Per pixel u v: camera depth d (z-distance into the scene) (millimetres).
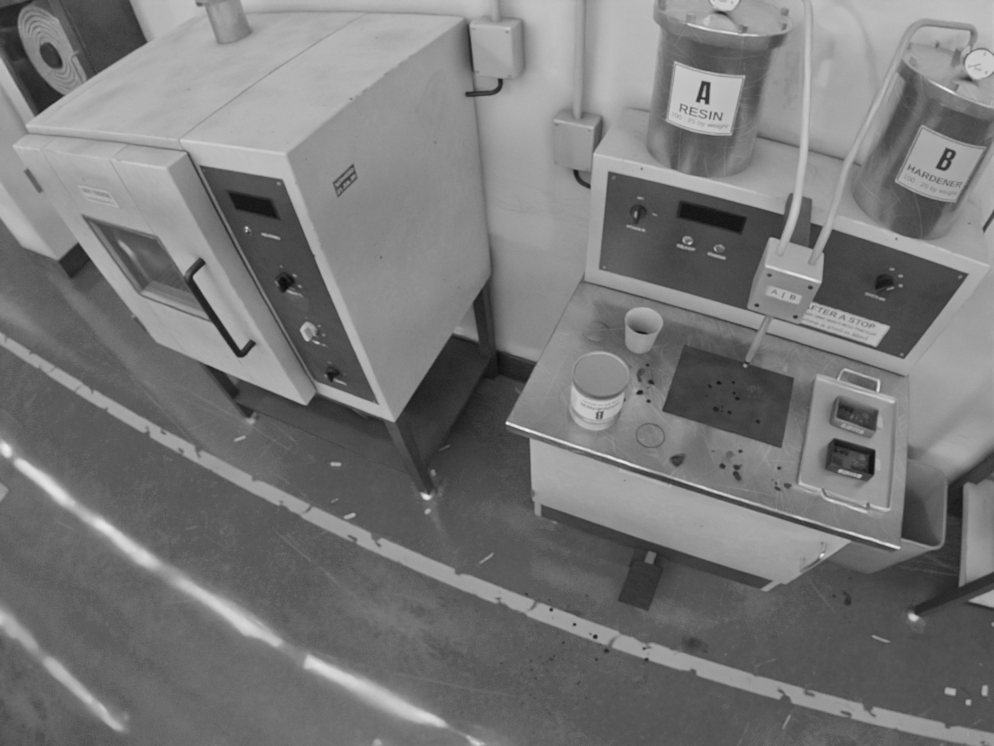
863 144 926
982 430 1328
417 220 1155
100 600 1622
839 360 1085
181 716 1406
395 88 916
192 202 864
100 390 2169
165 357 2260
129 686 1452
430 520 1794
